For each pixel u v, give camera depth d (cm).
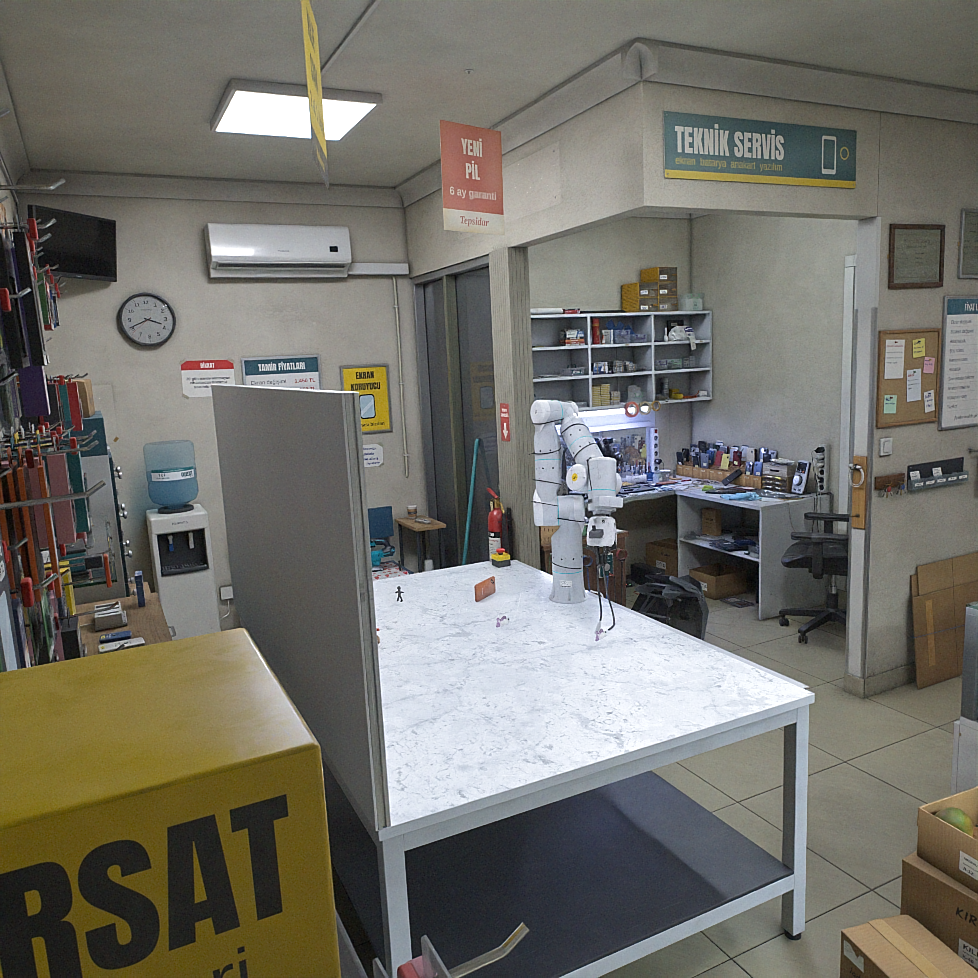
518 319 403.8
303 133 363.8
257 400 235.0
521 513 419.0
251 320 482.2
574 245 574.9
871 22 278.0
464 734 211.7
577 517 313.7
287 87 309.6
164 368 464.0
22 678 35.4
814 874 266.7
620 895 226.1
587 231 578.3
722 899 222.4
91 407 327.4
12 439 128.4
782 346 551.2
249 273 469.6
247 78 301.8
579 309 557.6
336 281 502.0
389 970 179.5
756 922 245.8
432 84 318.5
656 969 229.2
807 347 532.2
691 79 302.7
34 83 296.1
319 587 190.7
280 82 307.8
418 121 366.8
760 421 577.4
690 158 308.0
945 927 216.8
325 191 488.4
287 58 284.2
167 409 467.5
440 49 282.9
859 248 367.6
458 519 500.8
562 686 239.2
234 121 341.2
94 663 36.8
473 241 432.9
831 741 354.4
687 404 639.4
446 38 273.5
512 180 387.8
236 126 348.3
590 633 283.0
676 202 308.4
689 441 645.1
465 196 309.7
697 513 584.0
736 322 587.2
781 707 220.4
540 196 366.8
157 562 442.2
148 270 453.8
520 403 410.5
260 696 32.1
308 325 497.8
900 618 401.2
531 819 265.2
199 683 33.8
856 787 317.2
